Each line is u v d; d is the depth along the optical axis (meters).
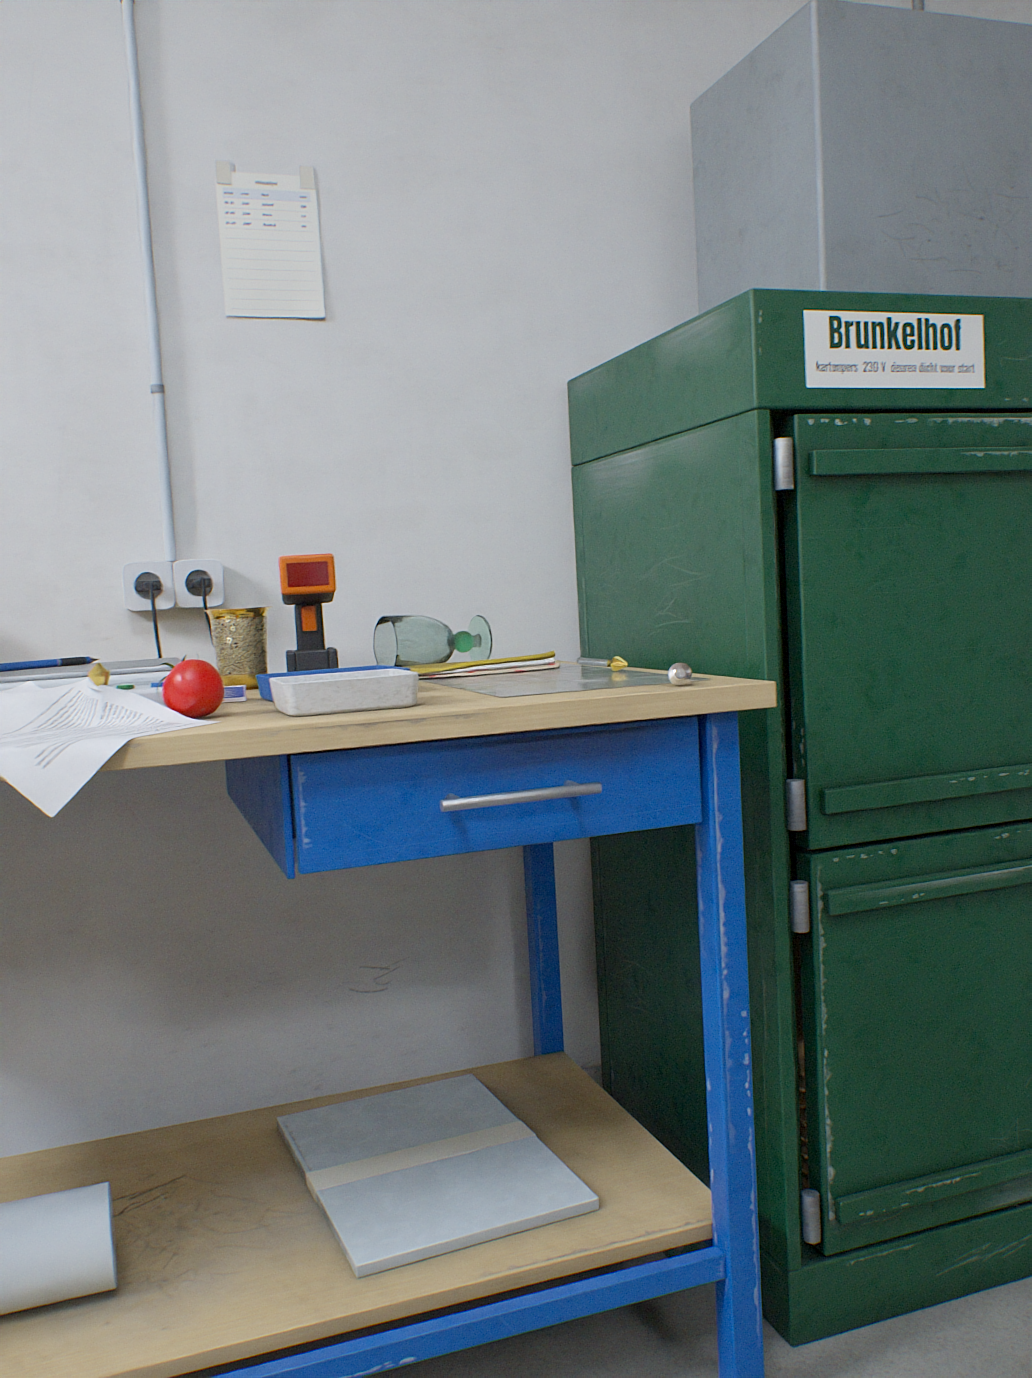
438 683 1.502
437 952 1.924
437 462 1.878
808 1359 1.453
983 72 1.639
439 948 1.925
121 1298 1.283
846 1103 1.483
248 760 1.416
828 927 1.459
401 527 1.865
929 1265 1.537
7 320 1.663
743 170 1.736
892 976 1.495
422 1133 1.603
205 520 1.766
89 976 1.749
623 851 1.848
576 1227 1.375
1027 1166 1.566
